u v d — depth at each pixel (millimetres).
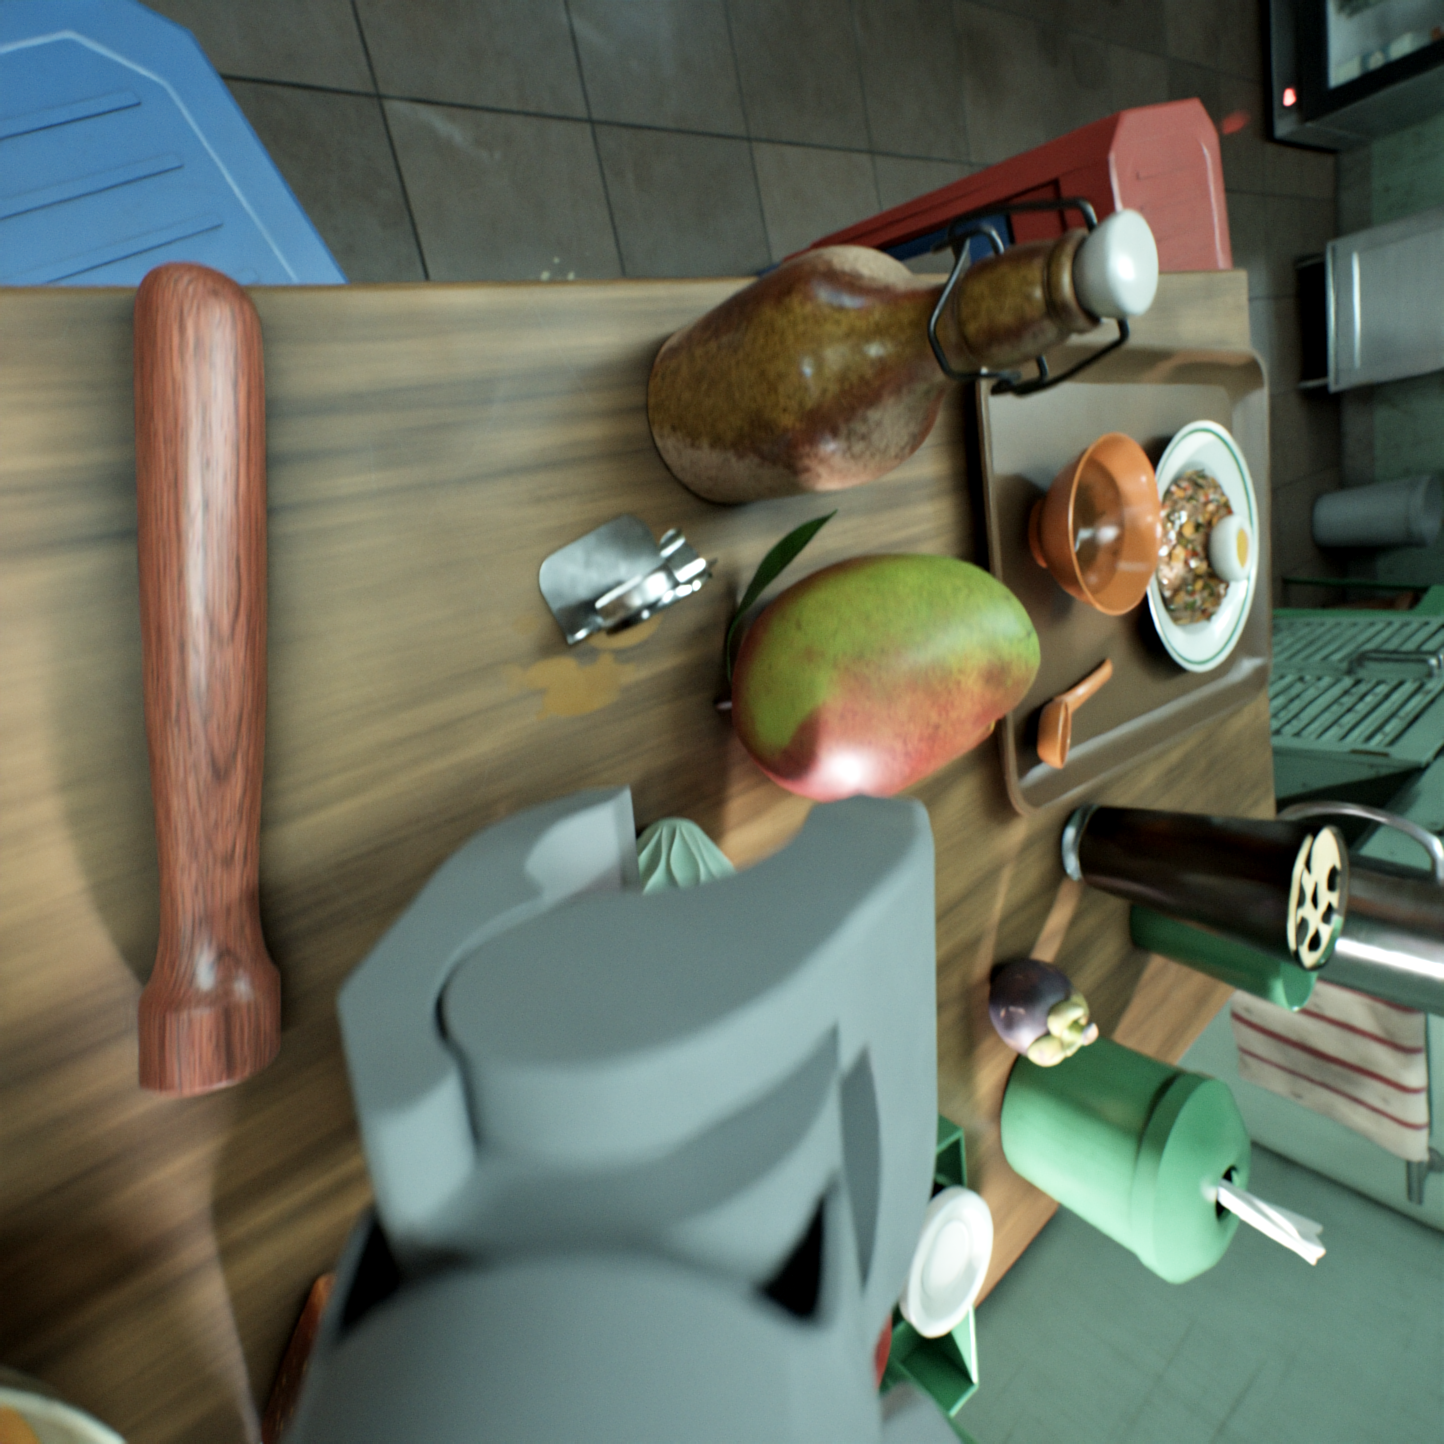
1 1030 237
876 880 127
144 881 255
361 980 111
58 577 238
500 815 325
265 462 250
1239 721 751
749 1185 88
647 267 1192
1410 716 1445
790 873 132
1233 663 729
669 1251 83
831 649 314
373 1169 87
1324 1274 1042
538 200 1087
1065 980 507
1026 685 327
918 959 138
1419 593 2745
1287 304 2582
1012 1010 498
